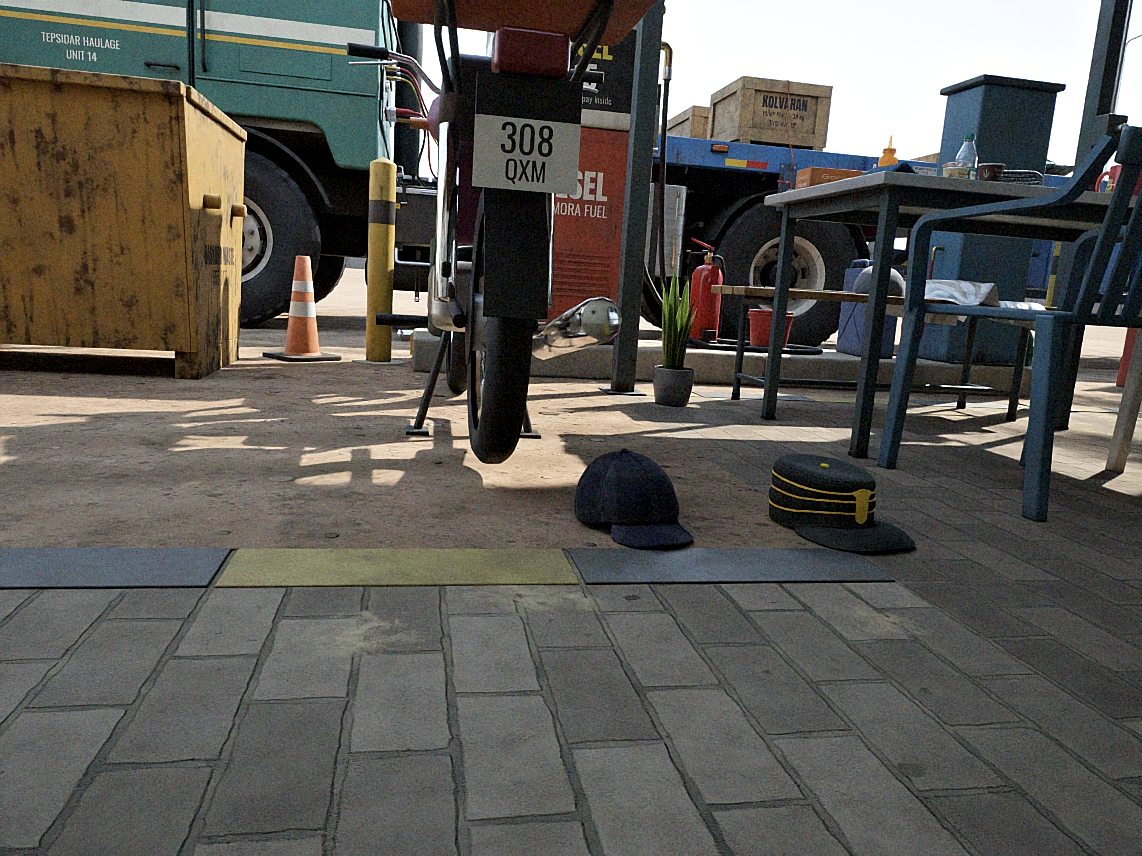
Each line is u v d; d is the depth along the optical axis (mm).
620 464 1410
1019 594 1239
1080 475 2184
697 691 876
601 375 3609
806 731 810
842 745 789
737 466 2017
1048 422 1655
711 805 684
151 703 783
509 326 1413
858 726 826
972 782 741
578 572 1209
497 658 922
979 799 716
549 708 821
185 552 1177
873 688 909
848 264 5703
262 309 5070
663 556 1295
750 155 5415
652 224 5431
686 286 2968
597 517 1392
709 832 649
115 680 821
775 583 1218
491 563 1216
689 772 728
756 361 3732
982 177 2204
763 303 3002
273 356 3600
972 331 3392
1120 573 1373
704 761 747
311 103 4895
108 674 832
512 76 1275
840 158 5533
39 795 642
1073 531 1618
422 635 967
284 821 630
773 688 894
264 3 4753
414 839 619
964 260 3889
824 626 1071
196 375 2845
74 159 2562
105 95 2521
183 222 2674
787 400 3340
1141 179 2407
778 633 1039
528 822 647
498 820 647
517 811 660
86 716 754
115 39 4645
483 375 1750
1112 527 1668
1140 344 2182
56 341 2723
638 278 3144
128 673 836
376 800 662
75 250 2645
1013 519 1680
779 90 5514
